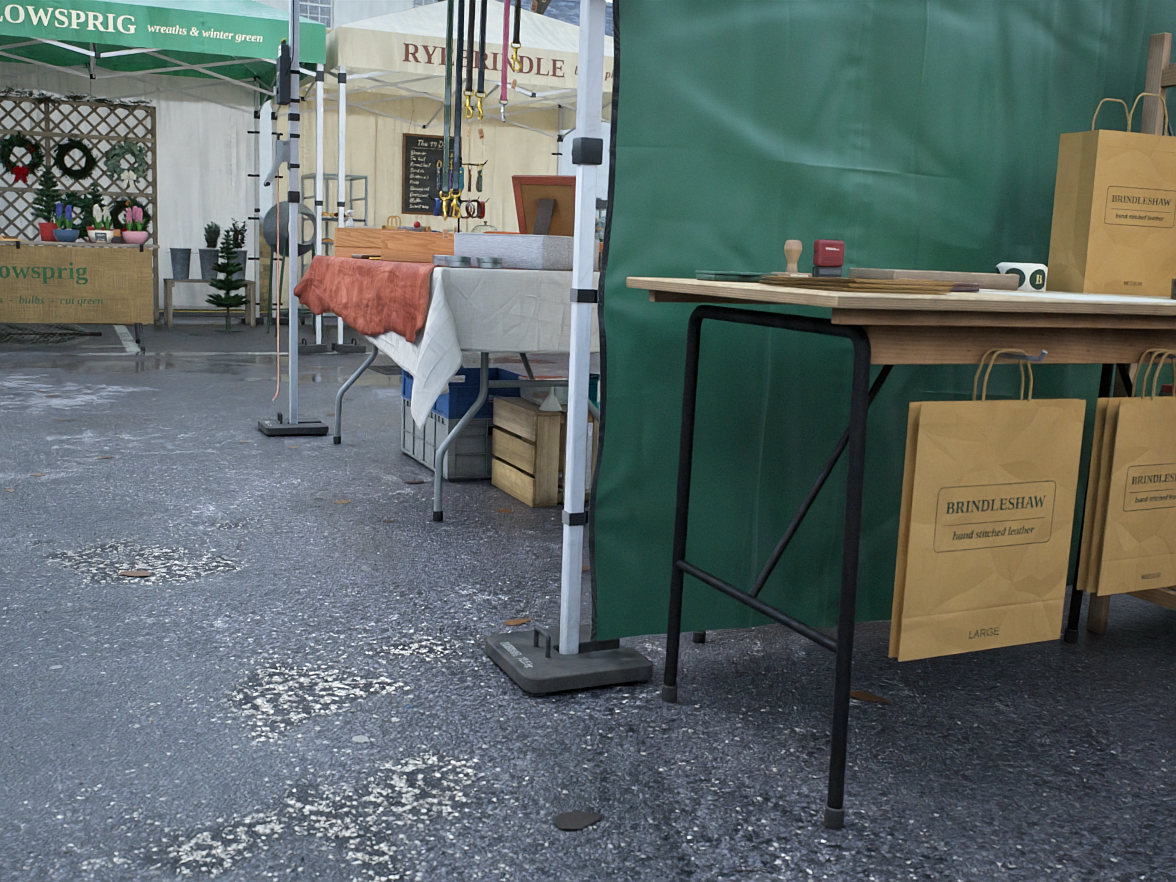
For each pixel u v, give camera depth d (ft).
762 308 7.463
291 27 15.124
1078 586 6.014
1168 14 8.426
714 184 7.167
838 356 7.728
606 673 6.991
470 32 11.269
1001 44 7.894
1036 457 5.653
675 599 6.737
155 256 34.522
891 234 7.733
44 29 24.122
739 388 7.469
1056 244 7.515
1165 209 7.375
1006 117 8.020
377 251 14.117
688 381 6.500
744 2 7.036
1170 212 7.391
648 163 6.964
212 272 34.342
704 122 7.019
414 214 37.782
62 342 26.947
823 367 7.698
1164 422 5.912
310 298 15.271
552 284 10.634
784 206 7.384
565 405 12.397
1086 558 6.001
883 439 8.000
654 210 7.034
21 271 24.997
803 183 7.365
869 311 4.931
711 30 6.969
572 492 7.119
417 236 12.465
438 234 12.341
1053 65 8.133
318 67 26.578
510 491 12.451
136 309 26.088
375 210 37.457
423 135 37.450
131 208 27.337
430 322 10.157
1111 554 5.898
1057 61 8.144
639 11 6.789
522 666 6.999
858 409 5.114
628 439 7.221
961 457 5.453
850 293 4.894
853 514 5.176
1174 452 5.982
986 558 5.625
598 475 7.183
